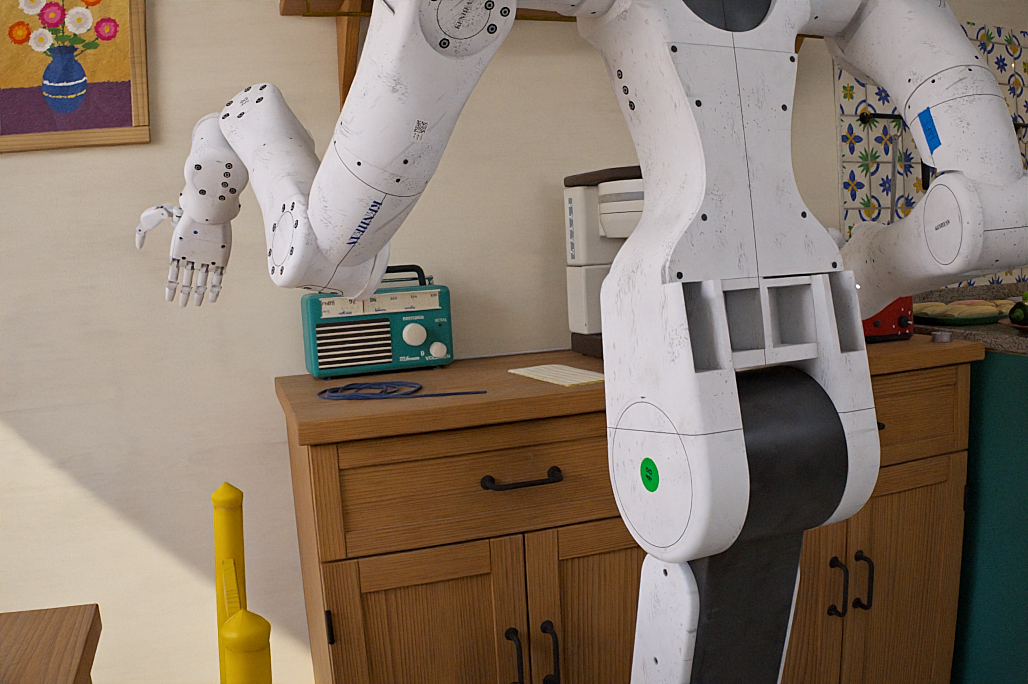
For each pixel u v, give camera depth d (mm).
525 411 1209
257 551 1550
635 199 1389
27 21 1319
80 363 1421
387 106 687
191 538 1510
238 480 1528
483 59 697
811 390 741
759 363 723
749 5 744
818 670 1461
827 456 715
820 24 813
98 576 1461
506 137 1626
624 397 764
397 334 1481
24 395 1395
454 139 1595
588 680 1318
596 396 1242
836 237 1050
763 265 728
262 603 1562
